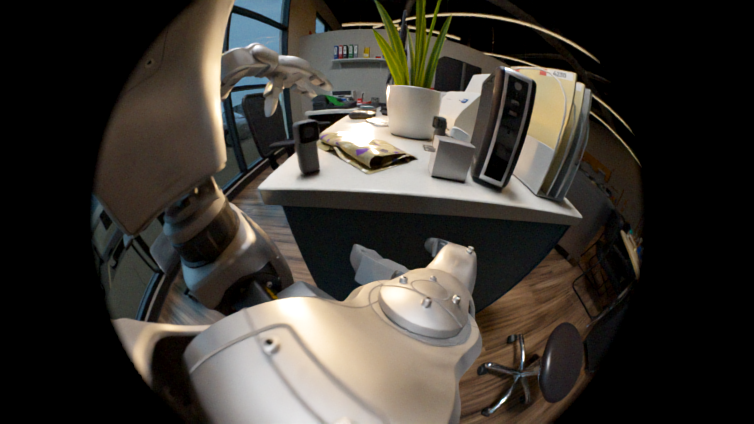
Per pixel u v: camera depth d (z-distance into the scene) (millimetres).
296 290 162
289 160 273
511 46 2845
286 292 159
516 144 160
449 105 484
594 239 986
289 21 1245
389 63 289
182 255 91
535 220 203
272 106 213
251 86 1314
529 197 214
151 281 408
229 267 115
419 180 220
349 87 2564
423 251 297
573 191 673
